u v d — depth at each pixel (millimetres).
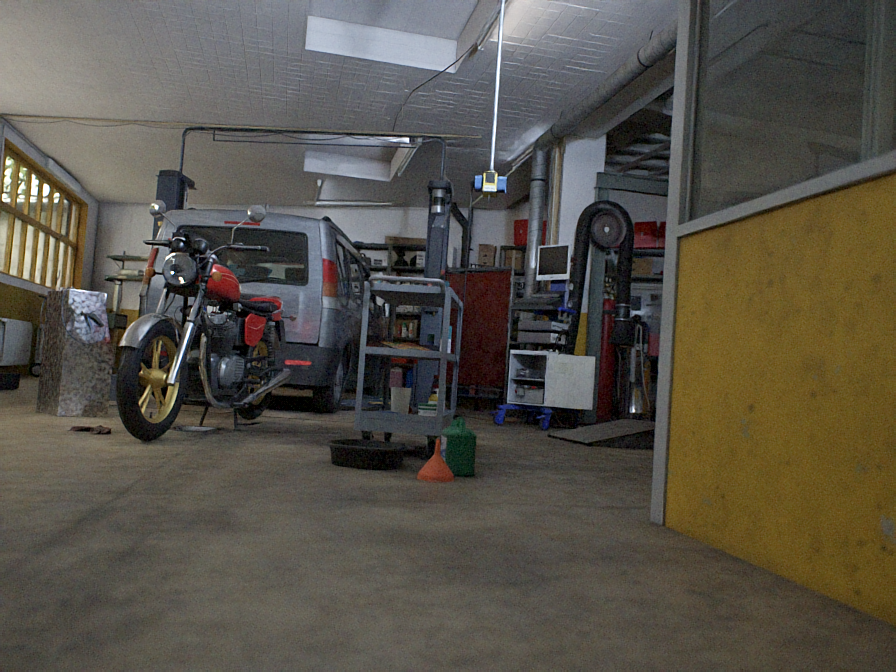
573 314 7048
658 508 2483
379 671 1119
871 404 1647
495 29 5921
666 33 5370
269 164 10453
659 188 8280
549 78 6807
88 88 7925
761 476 1994
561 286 7213
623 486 3346
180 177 8729
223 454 3495
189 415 5622
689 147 2524
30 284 10650
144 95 8015
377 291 3900
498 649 1242
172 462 3126
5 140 9482
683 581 1766
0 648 1112
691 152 2514
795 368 1897
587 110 6847
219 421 5276
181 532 1907
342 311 6793
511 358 7000
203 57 6884
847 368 1724
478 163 9688
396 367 11983
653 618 1468
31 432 3855
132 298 13734
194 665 1096
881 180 1670
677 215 2513
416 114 8002
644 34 5836
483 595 1540
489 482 3176
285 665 1118
